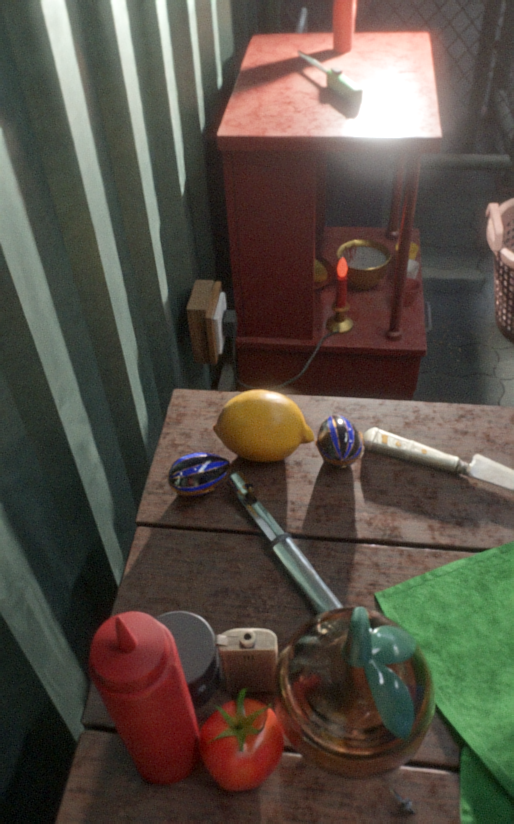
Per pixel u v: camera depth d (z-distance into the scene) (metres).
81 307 0.860
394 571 0.670
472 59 3.141
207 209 1.438
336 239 1.849
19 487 0.720
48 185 0.748
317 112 1.288
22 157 0.686
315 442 0.758
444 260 2.088
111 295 0.874
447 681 0.592
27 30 0.650
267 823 0.527
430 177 2.432
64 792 0.551
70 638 0.886
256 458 0.745
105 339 0.907
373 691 0.484
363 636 0.487
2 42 0.635
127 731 0.475
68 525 0.846
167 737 0.488
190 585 0.670
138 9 0.991
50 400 0.716
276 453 0.734
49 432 0.742
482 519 0.705
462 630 0.623
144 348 1.140
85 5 0.808
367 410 0.817
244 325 1.570
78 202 0.775
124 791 0.548
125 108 0.901
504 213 1.772
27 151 0.695
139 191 0.982
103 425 0.964
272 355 1.614
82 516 0.847
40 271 0.740
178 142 1.159
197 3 1.341
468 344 1.825
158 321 1.138
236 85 1.392
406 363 1.581
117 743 0.573
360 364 1.600
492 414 0.803
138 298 1.092
